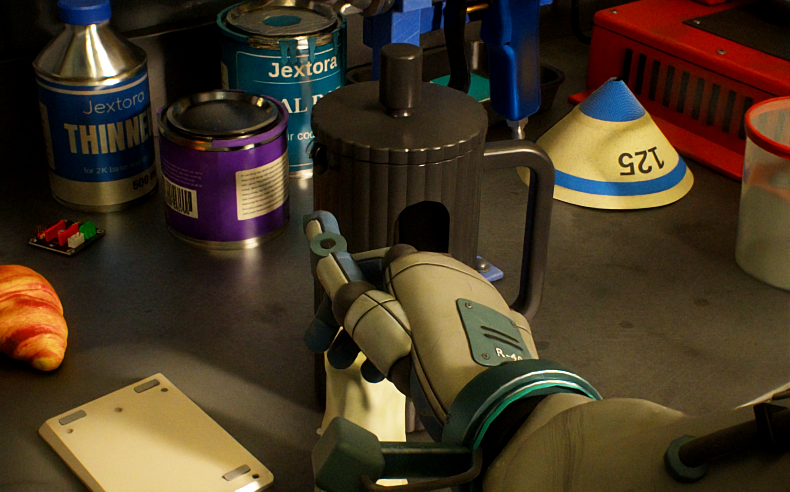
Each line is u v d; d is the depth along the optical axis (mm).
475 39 1294
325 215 555
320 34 1000
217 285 890
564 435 382
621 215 998
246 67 999
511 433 456
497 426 429
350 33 1193
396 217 663
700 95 1106
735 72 1069
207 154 893
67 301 867
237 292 882
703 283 906
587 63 1301
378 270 531
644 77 1159
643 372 805
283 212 954
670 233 973
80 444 711
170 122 911
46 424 726
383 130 662
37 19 1026
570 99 1202
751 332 850
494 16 852
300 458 720
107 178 970
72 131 949
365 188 658
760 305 881
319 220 553
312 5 1056
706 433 343
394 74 661
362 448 377
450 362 467
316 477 377
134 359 806
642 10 1195
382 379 587
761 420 317
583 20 1379
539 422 422
